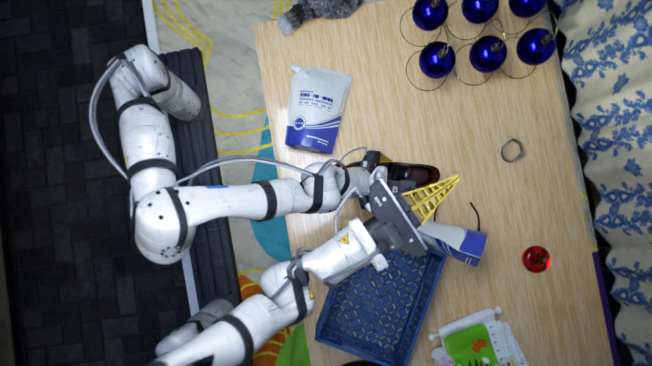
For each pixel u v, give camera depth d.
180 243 0.582
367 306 1.129
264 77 1.167
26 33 2.048
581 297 1.141
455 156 1.158
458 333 1.123
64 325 1.984
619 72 0.995
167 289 1.996
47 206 2.013
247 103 1.166
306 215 1.150
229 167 1.158
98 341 1.981
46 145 2.023
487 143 1.159
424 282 1.105
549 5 2.060
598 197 1.455
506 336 1.122
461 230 0.987
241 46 1.174
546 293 1.141
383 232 0.541
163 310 1.992
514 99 1.165
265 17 1.178
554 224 1.150
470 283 1.142
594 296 1.141
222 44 1.174
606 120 1.057
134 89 0.815
